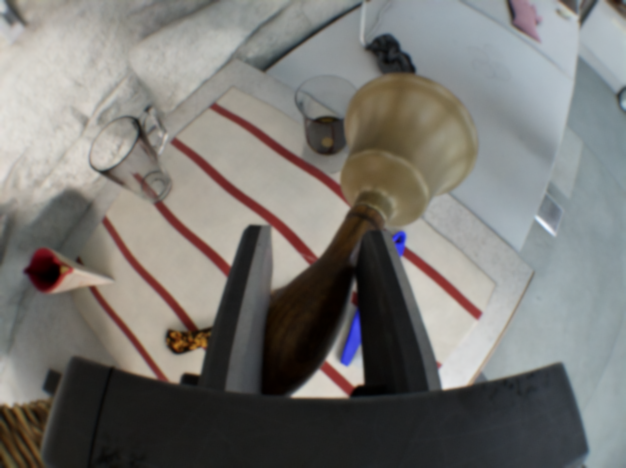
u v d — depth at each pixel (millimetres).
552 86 505
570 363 1047
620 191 1298
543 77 513
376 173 125
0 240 256
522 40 569
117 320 351
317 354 85
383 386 58
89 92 287
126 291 362
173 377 328
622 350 1002
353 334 331
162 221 388
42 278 307
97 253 379
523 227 415
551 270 1200
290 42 558
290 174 398
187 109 442
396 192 125
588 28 1350
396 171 121
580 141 1411
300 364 82
